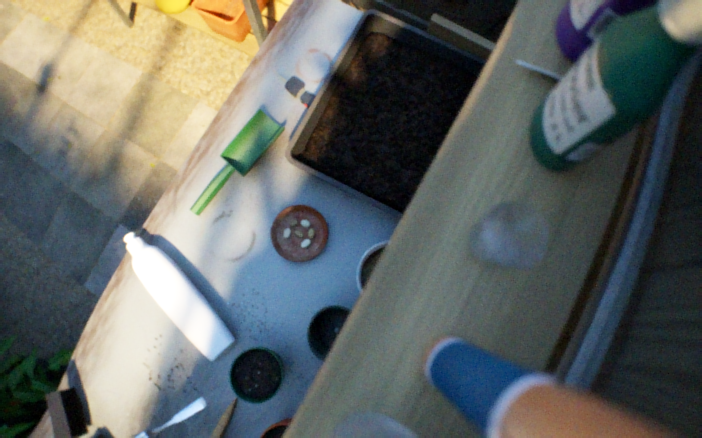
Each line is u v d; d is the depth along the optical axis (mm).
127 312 779
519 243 327
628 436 85
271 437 674
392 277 323
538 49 360
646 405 252
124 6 1884
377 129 805
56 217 1684
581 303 439
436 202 334
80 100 1787
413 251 327
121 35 1850
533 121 335
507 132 345
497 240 328
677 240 312
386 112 814
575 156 296
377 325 316
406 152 798
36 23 1886
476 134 345
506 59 358
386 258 326
